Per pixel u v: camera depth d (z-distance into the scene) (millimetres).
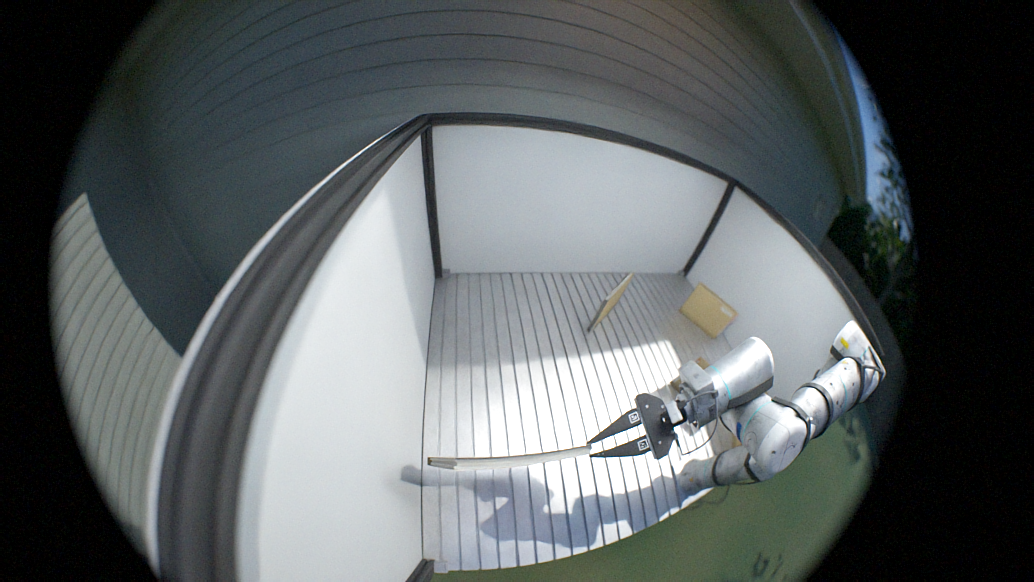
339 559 134
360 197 261
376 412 376
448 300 1170
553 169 921
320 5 386
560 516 531
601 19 541
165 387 660
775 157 824
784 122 579
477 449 705
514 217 1084
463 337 1026
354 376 312
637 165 887
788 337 544
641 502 526
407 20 549
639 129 920
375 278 422
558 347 1003
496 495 593
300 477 144
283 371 164
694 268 1299
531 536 487
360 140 901
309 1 350
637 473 602
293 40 466
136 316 477
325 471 188
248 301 103
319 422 204
